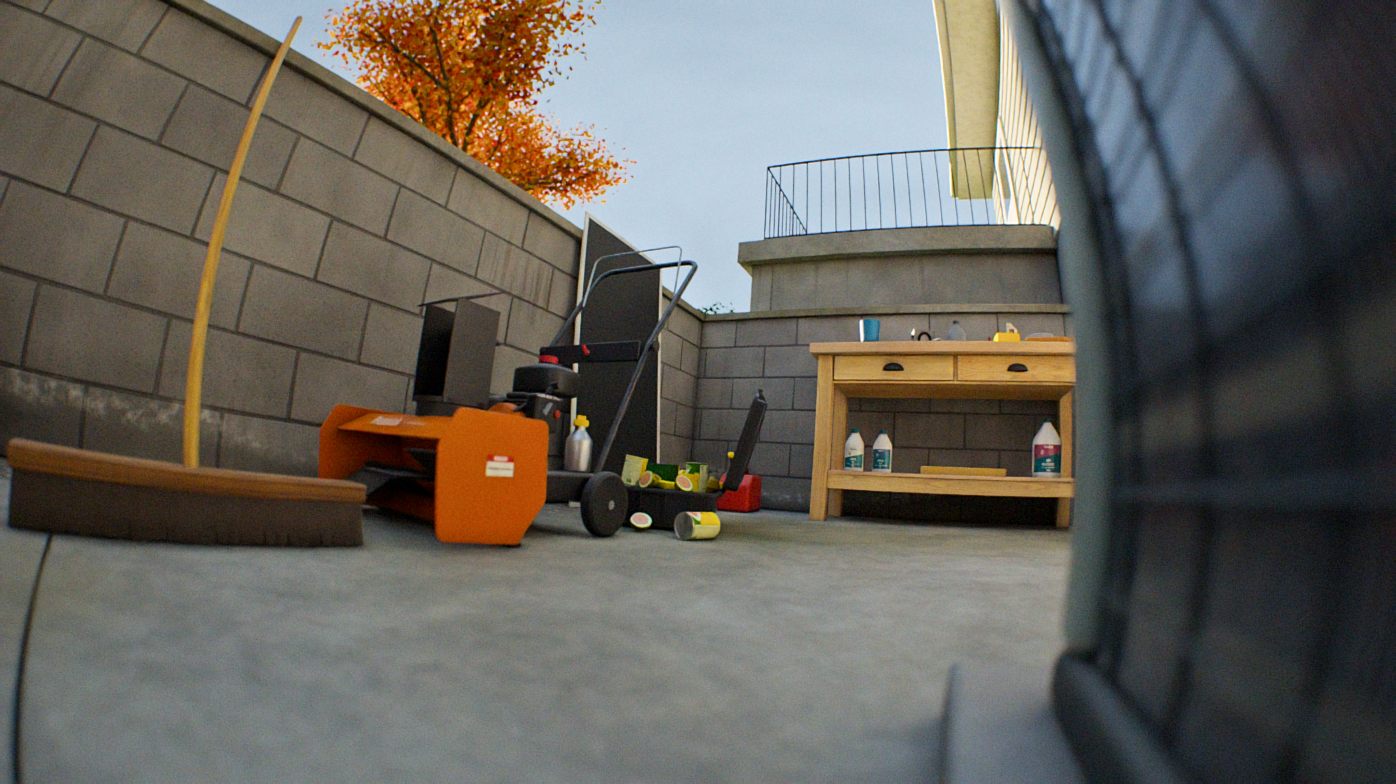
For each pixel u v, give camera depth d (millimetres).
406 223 1458
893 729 318
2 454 343
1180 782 85
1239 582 90
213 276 598
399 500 1202
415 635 412
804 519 2444
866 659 480
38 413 451
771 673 439
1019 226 3479
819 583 886
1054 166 260
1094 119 199
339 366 1281
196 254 839
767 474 3134
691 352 3346
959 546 1491
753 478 2713
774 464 3125
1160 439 161
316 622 373
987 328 2704
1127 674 158
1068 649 236
